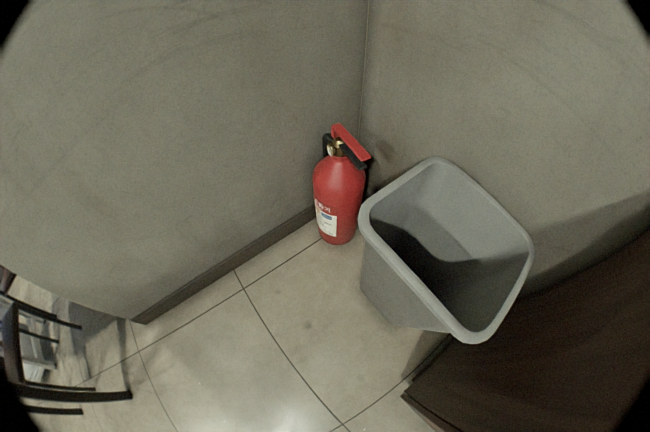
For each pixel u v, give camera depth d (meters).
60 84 0.110
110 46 0.143
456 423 0.202
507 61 0.216
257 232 0.719
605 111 0.109
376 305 0.645
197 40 0.235
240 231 0.656
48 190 0.169
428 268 0.621
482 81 0.278
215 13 0.217
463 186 0.392
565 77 0.146
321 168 0.552
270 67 0.354
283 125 0.481
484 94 0.290
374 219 0.398
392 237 0.588
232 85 0.335
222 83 0.320
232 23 0.247
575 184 0.206
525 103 0.232
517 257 0.316
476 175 0.402
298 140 0.546
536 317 0.275
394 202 0.407
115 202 0.308
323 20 0.330
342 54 0.421
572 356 0.118
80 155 0.202
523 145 0.274
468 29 0.234
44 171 0.150
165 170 0.358
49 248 0.205
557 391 0.097
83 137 0.192
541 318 0.256
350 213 0.635
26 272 0.149
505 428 0.117
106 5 0.092
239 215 0.603
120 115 0.227
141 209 0.367
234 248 0.696
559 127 0.197
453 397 0.283
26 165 0.110
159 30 0.182
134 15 0.137
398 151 0.581
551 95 0.183
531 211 0.312
